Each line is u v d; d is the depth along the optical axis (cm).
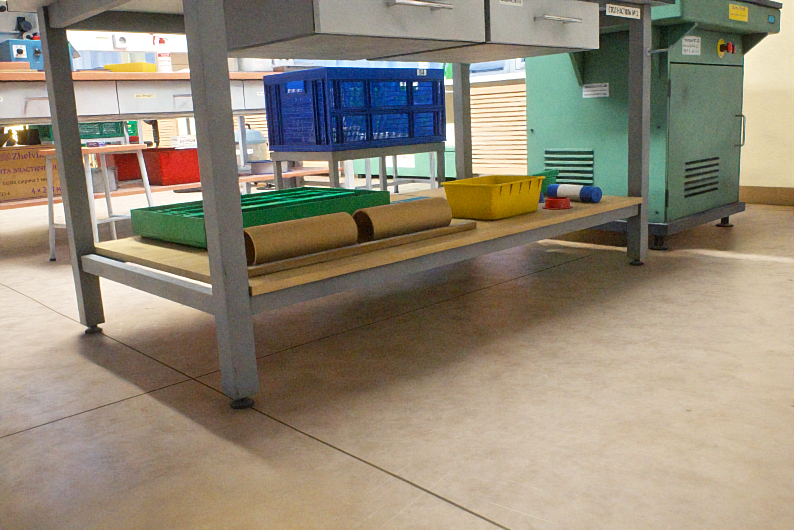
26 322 197.4
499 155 506.3
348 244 154.7
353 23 135.6
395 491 98.4
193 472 106.5
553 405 124.5
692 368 138.4
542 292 202.5
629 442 109.2
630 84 220.4
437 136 284.0
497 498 95.2
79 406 134.4
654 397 125.6
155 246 175.8
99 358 162.7
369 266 146.1
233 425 122.7
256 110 367.9
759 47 341.7
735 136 284.4
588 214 202.7
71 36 351.9
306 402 131.4
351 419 122.9
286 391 137.3
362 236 165.5
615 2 203.2
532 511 91.7
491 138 508.2
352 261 144.8
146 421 126.1
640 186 224.0
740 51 279.0
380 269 150.4
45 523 94.0
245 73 355.4
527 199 198.5
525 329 168.9
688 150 255.7
